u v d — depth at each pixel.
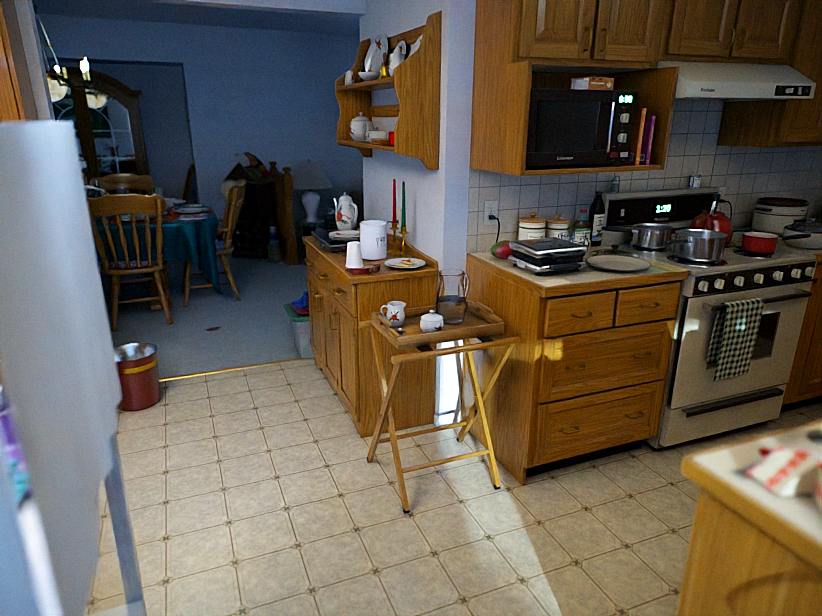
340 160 7.037
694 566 1.127
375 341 2.422
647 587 1.958
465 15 2.379
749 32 2.558
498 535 2.192
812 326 2.850
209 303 4.921
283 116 6.639
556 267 2.275
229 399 3.244
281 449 2.755
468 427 2.712
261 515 2.300
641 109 2.370
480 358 2.703
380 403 2.831
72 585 0.750
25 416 0.625
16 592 0.609
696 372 2.590
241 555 2.092
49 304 0.787
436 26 2.408
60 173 1.042
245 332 4.257
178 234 4.380
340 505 2.359
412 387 2.874
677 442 2.692
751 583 1.013
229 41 6.211
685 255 2.544
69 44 5.703
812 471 0.965
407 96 2.448
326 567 2.036
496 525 2.246
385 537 2.180
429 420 2.975
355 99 3.292
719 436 2.883
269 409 3.133
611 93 2.278
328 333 3.172
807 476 0.966
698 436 2.737
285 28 6.232
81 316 1.009
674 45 2.424
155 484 2.496
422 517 2.289
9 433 1.227
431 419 2.978
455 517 2.289
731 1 2.466
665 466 2.632
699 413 2.636
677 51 2.439
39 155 0.888
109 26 5.780
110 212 3.975
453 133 2.512
